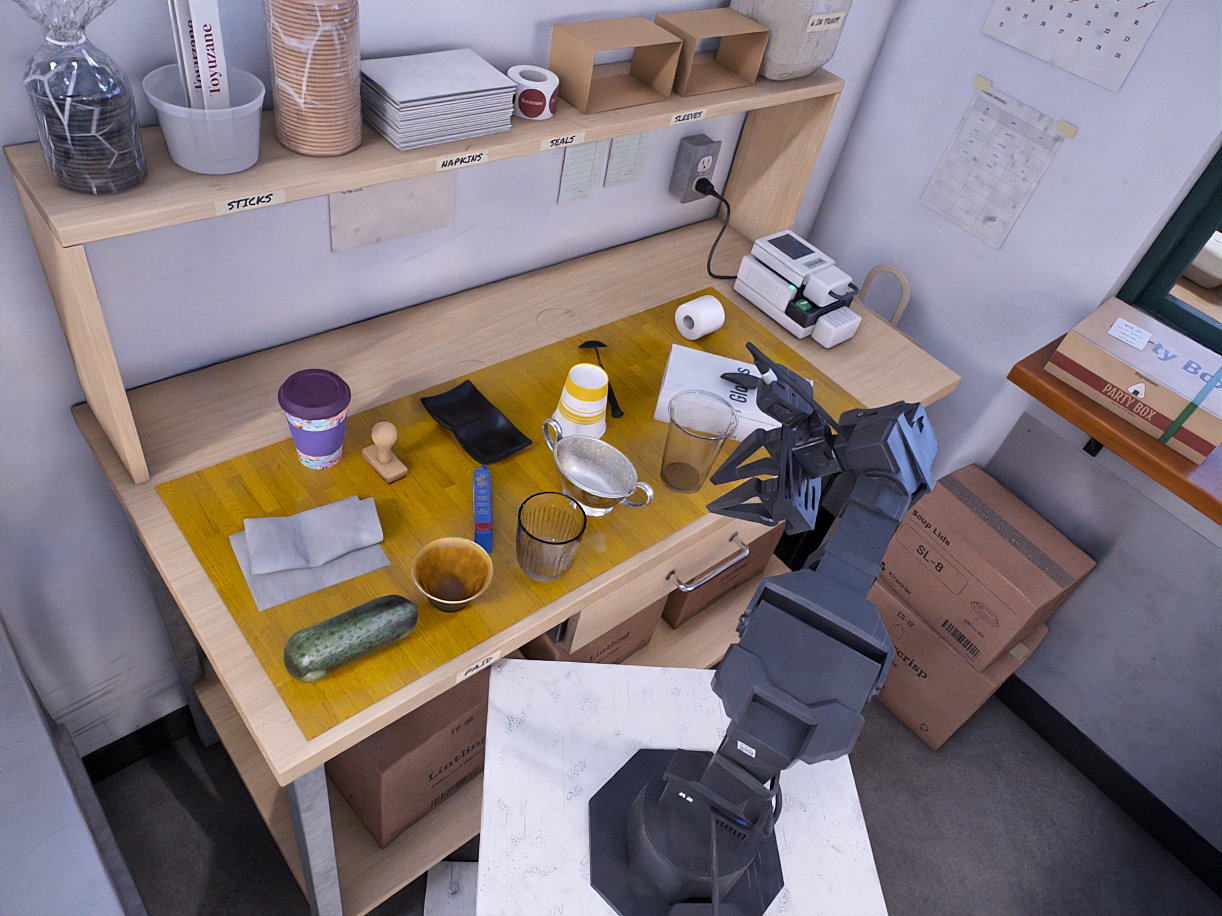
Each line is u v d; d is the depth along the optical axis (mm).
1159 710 1832
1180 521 1659
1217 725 1747
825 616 596
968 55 1648
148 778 1649
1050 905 1795
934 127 1750
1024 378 1480
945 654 1869
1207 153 1430
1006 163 1665
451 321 1362
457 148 1035
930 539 1806
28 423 1080
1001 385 1842
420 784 1338
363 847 1403
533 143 1093
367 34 1045
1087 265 1621
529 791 921
